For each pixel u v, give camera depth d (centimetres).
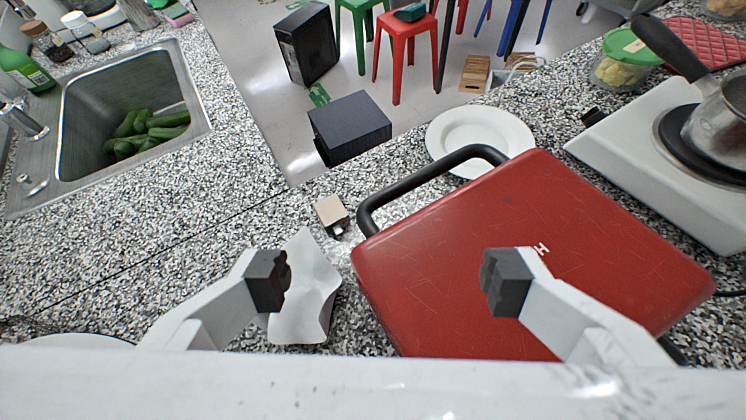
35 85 78.1
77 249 50.2
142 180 57.4
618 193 44.5
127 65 85.7
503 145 51.4
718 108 34.7
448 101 192.2
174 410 5.0
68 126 72.8
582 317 7.1
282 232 47.5
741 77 36.6
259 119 203.9
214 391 5.3
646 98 45.5
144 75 89.3
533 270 8.5
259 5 303.2
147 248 48.7
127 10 88.2
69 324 43.0
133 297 44.2
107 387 5.5
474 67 188.2
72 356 6.2
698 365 32.3
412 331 26.4
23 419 5.1
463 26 229.6
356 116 142.5
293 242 42.1
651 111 44.0
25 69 74.9
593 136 43.0
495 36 226.1
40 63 89.6
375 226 35.0
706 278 26.1
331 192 50.7
